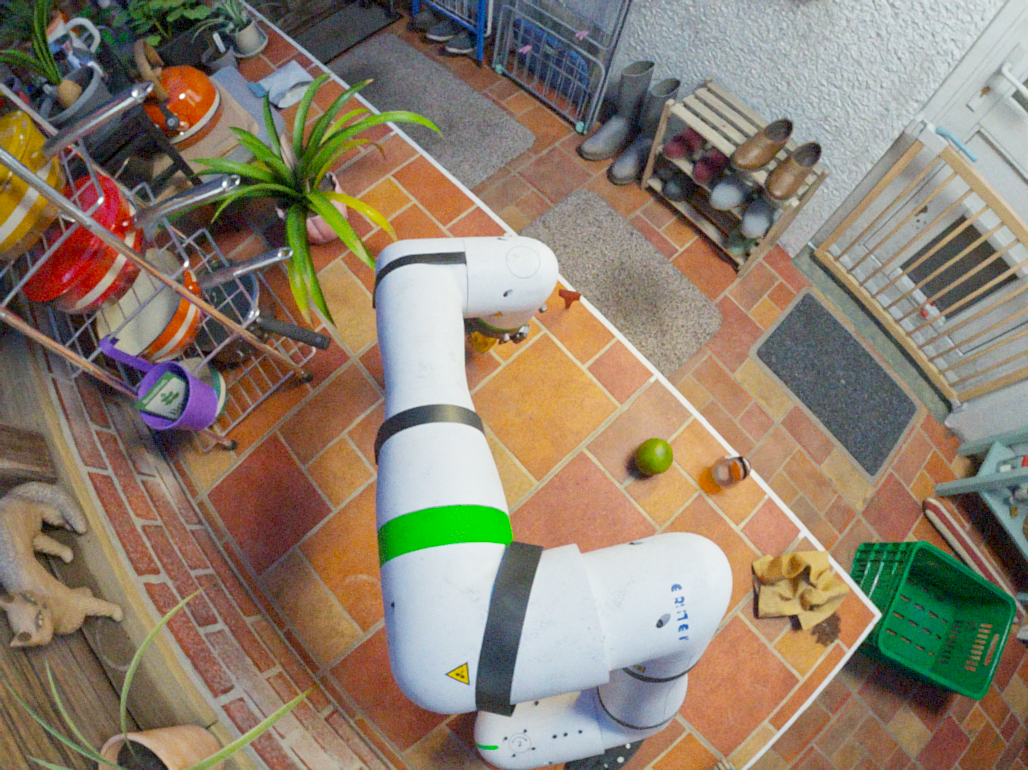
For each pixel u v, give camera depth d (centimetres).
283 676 77.5
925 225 135.4
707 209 177.6
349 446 98.5
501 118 197.5
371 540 93.4
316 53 213.5
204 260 82.7
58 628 44.1
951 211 121.9
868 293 164.9
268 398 101.2
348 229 81.9
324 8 222.4
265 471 96.9
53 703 41.0
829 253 169.3
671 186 172.9
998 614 119.0
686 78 158.8
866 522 152.6
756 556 92.1
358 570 91.8
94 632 54.2
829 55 110.6
